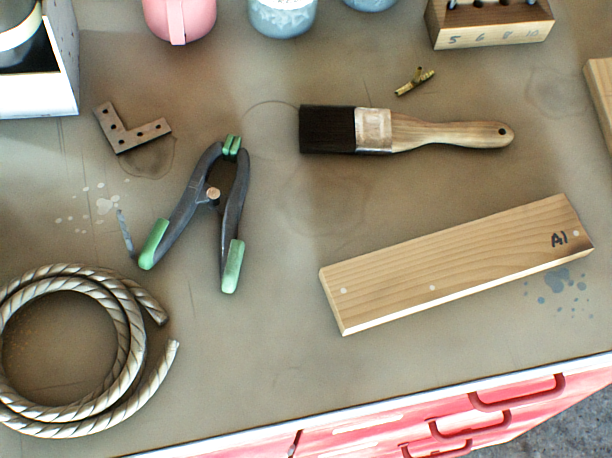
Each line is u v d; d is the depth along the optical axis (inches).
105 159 30.61
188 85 32.34
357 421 35.85
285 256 29.45
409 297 28.32
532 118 32.93
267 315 28.42
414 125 31.66
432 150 31.90
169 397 26.92
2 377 26.01
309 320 28.46
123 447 26.11
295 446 39.00
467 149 32.04
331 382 27.56
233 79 32.63
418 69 32.36
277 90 32.56
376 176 31.19
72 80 30.30
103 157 30.64
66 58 29.30
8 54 28.31
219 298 28.56
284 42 33.63
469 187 31.30
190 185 29.37
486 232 29.66
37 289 27.26
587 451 63.99
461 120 32.62
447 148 31.99
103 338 27.61
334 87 32.84
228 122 31.73
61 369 27.05
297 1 31.50
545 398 32.94
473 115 32.77
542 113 33.07
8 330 27.48
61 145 30.72
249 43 33.47
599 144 32.63
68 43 30.04
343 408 27.23
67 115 31.31
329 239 29.88
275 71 32.96
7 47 27.90
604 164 32.23
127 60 32.64
